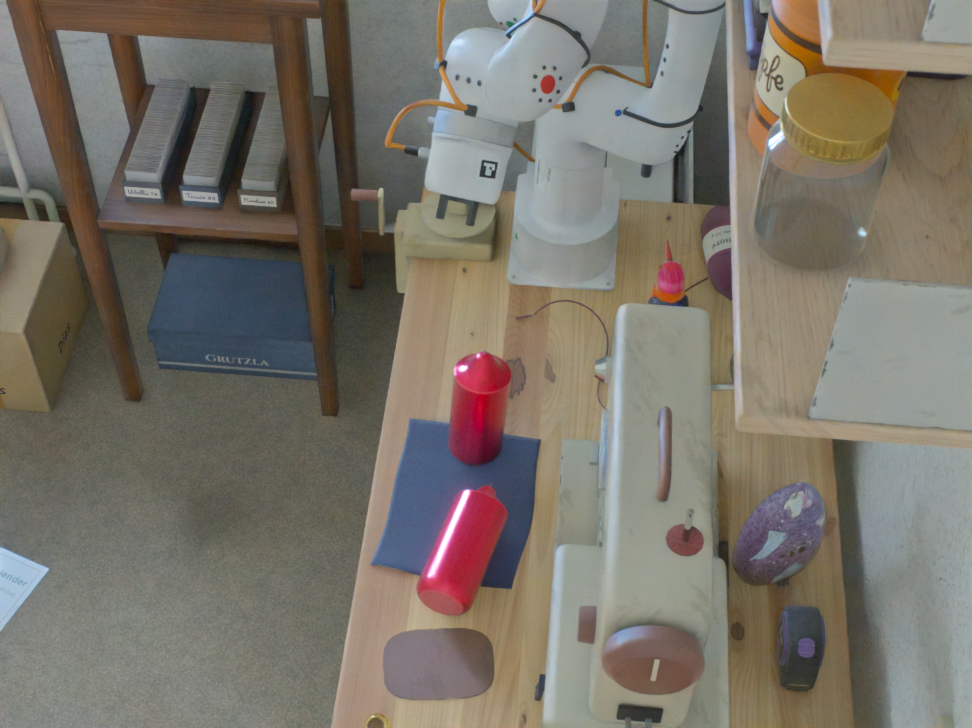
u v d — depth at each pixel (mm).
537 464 1624
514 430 1653
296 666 2294
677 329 1387
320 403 2629
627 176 2186
